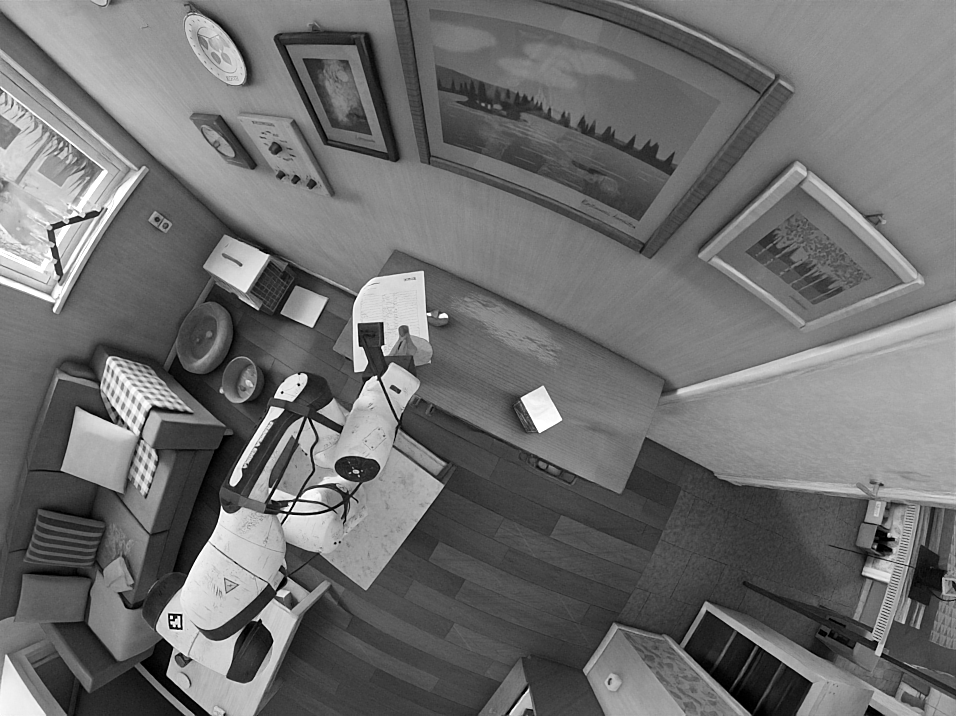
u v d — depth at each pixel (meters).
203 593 0.272
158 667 1.200
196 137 0.700
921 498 0.444
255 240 1.692
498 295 0.904
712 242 0.354
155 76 0.443
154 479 1.114
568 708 0.951
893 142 0.123
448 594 1.426
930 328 0.194
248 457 0.381
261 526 0.357
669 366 0.766
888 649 0.495
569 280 0.662
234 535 0.331
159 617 0.262
